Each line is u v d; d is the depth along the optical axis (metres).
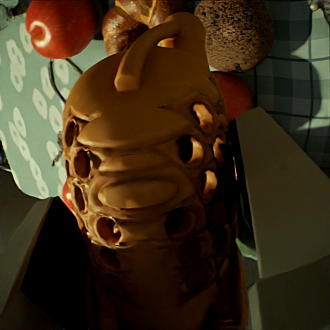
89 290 0.095
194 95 0.082
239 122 0.090
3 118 0.673
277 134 0.078
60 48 0.431
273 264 0.053
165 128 0.076
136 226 0.076
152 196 0.075
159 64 0.087
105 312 0.092
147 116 0.076
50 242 0.097
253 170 0.073
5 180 0.932
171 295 0.083
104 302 0.093
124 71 0.078
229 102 0.363
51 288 0.090
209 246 0.084
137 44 0.088
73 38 0.427
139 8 0.391
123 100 0.079
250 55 0.351
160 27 0.107
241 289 0.090
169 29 0.113
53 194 0.700
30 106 0.617
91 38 0.454
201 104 0.083
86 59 0.510
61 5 0.409
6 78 0.617
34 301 0.085
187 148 0.126
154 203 0.075
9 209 0.817
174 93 0.080
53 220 0.102
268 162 0.073
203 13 0.356
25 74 0.587
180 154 0.108
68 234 0.106
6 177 0.944
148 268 0.080
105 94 0.081
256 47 0.345
